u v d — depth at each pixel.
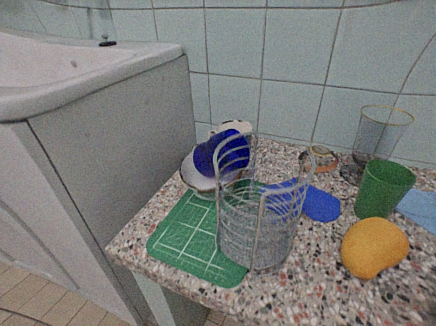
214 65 0.617
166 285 0.361
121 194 0.509
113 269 0.535
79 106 0.374
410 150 0.537
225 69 0.611
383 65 0.470
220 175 0.503
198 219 0.429
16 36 0.683
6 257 0.843
